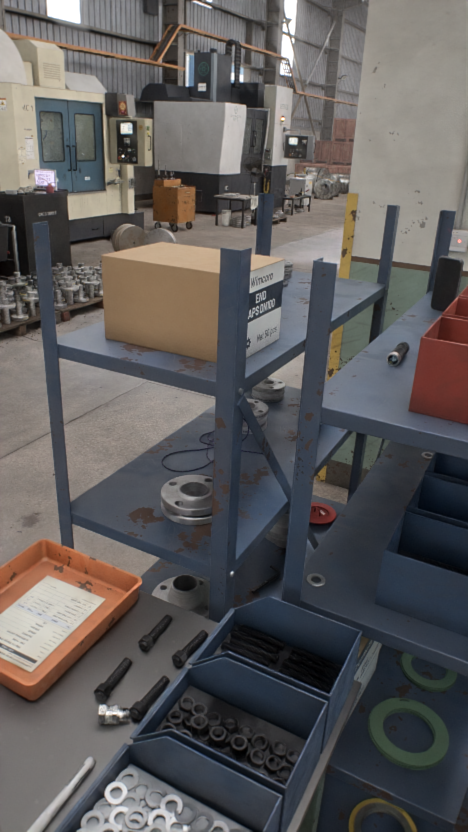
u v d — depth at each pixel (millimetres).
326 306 926
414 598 1112
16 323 5437
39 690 993
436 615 1103
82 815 787
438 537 1210
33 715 973
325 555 1288
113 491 1480
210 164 13670
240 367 1057
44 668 1055
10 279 6247
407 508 1246
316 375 975
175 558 1281
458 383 939
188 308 1146
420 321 1496
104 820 784
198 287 1119
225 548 1199
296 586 1148
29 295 5577
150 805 805
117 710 958
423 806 1207
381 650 1582
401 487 1555
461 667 1043
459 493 1339
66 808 840
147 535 1325
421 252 2709
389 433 955
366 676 1440
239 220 12354
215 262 1175
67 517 1396
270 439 1770
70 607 1192
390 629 1099
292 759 872
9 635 1118
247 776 779
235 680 947
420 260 2723
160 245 1324
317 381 978
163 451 1675
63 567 1301
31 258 6696
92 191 9809
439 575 1071
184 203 11386
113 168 10031
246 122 16166
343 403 1010
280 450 1710
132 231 8144
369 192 2723
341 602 1159
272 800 752
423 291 2764
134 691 1025
